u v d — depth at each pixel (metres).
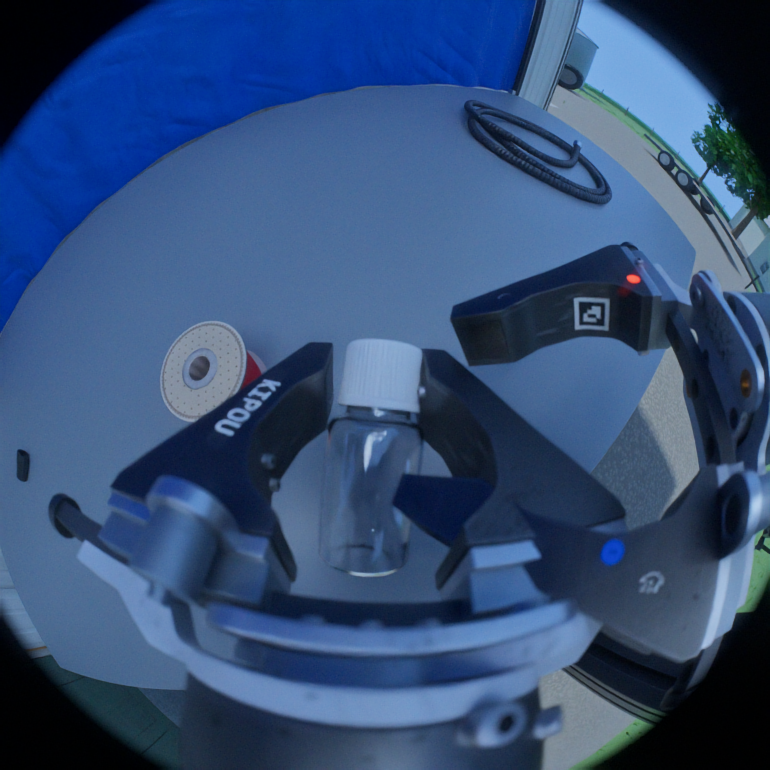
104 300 0.218
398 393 0.097
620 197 0.331
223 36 0.143
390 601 0.156
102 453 0.171
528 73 0.685
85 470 0.164
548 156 0.309
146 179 0.296
